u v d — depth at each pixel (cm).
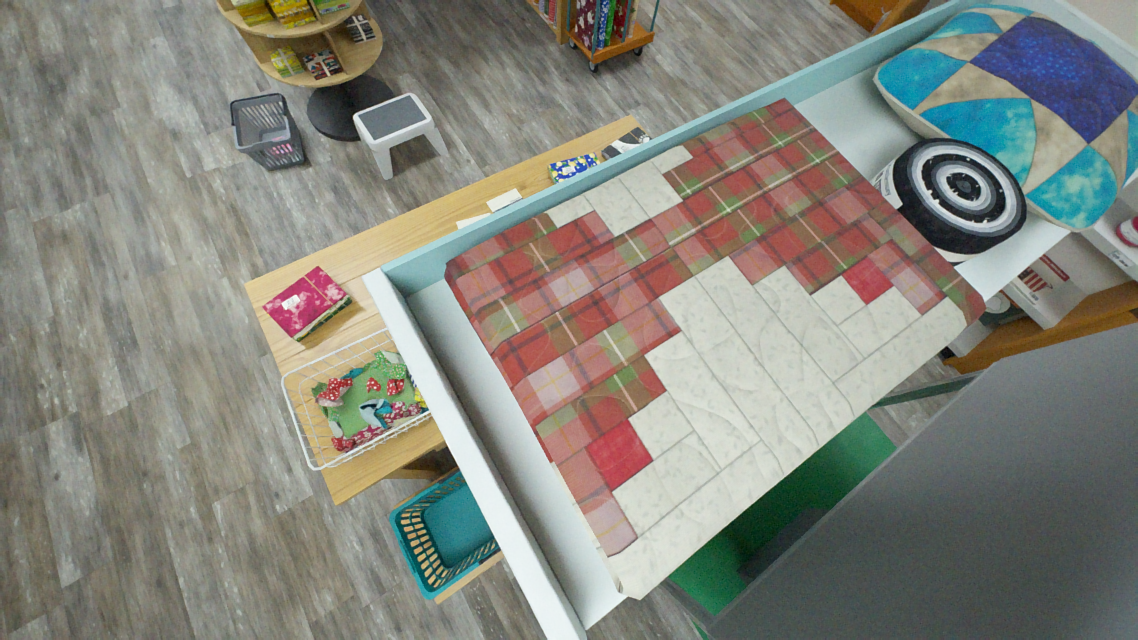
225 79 248.2
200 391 182.0
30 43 246.2
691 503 26.7
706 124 43.2
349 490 104.8
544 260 32.4
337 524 167.6
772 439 28.4
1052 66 44.5
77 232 204.7
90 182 215.4
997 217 39.4
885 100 53.4
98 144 224.3
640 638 161.7
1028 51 45.5
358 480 105.8
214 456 173.0
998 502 73.5
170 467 170.2
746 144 38.4
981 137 44.2
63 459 168.1
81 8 259.9
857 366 30.8
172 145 227.9
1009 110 43.4
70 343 185.0
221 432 176.6
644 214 34.6
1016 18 48.7
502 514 27.5
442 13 285.5
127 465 169.2
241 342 191.3
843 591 77.9
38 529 158.8
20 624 148.1
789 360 30.6
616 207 34.7
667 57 287.7
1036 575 56.8
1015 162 43.0
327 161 232.4
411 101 223.5
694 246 33.9
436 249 34.8
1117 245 148.5
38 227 204.0
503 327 30.2
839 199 37.1
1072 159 41.9
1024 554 60.9
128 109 234.4
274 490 170.2
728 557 154.0
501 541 27.0
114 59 246.9
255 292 122.0
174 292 197.5
